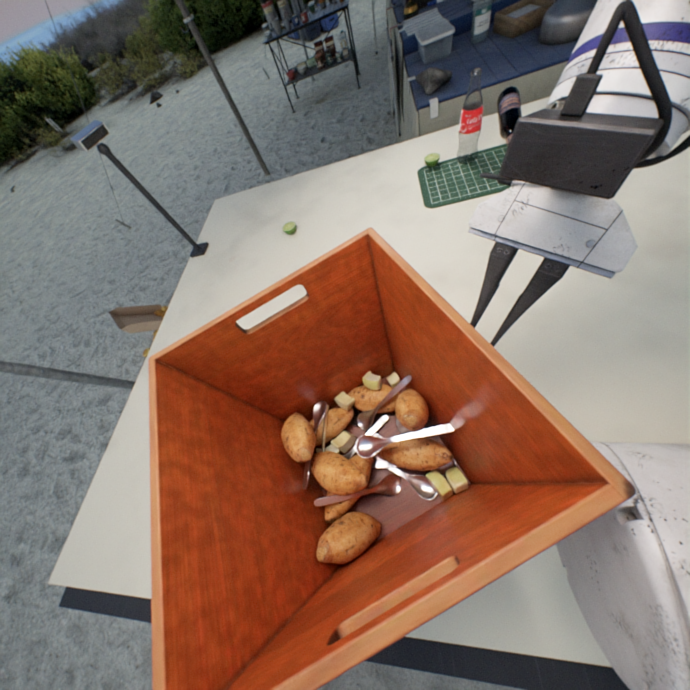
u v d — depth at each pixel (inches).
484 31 48.22
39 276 141.21
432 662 13.78
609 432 16.22
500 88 41.25
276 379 15.76
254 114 172.15
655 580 5.83
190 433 10.92
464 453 14.28
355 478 14.38
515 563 5.42
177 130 205.11
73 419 80.29
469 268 24.97
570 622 13.08
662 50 6.61
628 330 18.66
